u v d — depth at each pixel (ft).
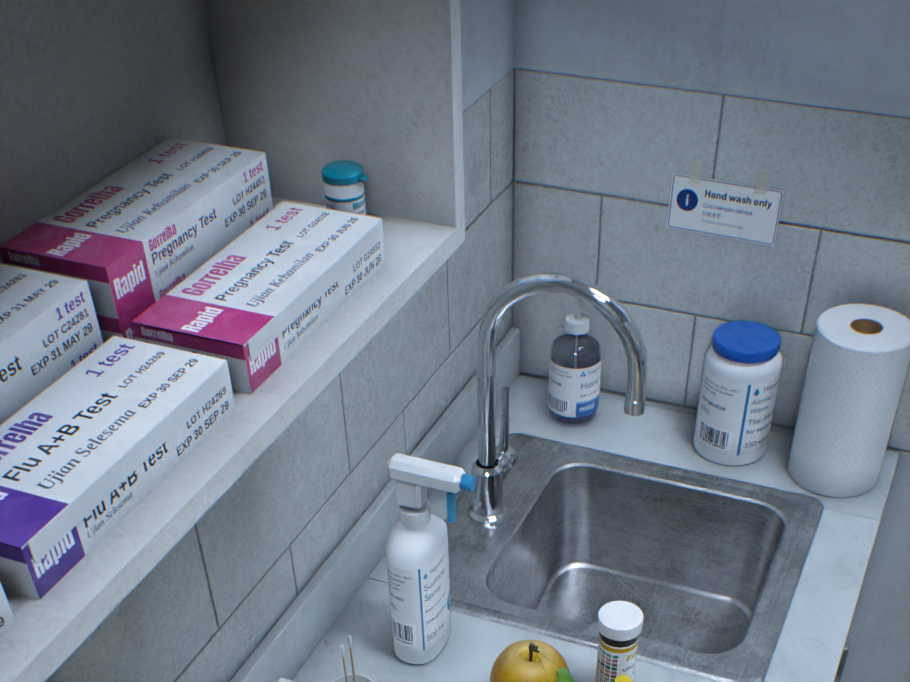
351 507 4.763
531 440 5.689
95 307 2.593
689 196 5.193
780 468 5.524
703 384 5.386
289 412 2.592
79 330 2.481
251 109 3.171
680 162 5.116
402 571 4.273
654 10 4.754
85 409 2.331
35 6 2.510
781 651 4.646
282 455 4.119
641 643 4.675
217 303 2.637
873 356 4.851
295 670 4.562
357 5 2.877
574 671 4.577
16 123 2.547
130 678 3.605
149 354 2.480
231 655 4.160
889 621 6.296
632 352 4.435
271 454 4.045
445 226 3.180
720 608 5.670
